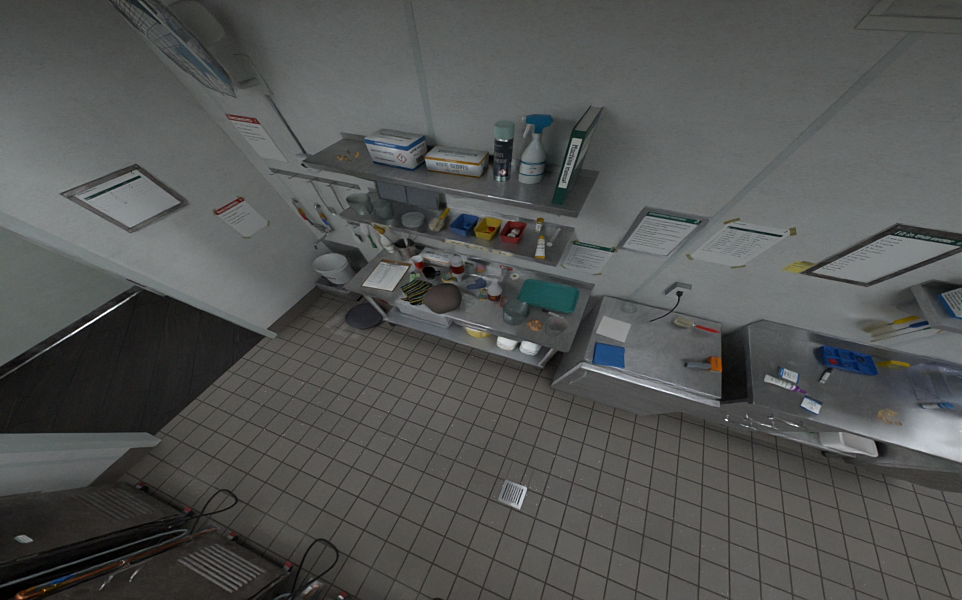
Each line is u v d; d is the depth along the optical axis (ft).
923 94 2.208
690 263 4.546
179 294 5.828
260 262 7.107
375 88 3.624
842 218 3.206
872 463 5.534
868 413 4.433
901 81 2.186
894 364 4.740
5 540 3.721
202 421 7.006
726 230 3.809
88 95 3.903
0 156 3.527
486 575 5.278
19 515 4.159
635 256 4.805
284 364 7.919
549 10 2.465
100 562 4.434
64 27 3.546
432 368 7.804
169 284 5.622
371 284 6.153
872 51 2.103
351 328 8.625
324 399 7.310
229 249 6.336
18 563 3.200
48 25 3.451
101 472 5.936
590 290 6.009
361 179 5.329
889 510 5.807
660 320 5.529
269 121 4.754
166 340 8.428
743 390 4.875
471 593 5.133
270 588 4.525
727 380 5.339
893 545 5.477
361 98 3.815
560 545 5.523
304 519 5.808
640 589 5.144
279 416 7.061
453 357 8.001
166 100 4.563
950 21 1.878
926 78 2.134
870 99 2.322
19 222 3.828
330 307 9.121
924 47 2.014
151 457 6.529
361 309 8.783
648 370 4.902
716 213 3.642
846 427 4.311
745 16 2.149
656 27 2.350
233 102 4.633
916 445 4.152
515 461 6.414
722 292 4.902
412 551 5.490
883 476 6.172
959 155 2.446
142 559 4.534
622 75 2.702
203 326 8.720
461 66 3.079
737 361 5.313
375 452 6.552
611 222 4.322
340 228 7.373
